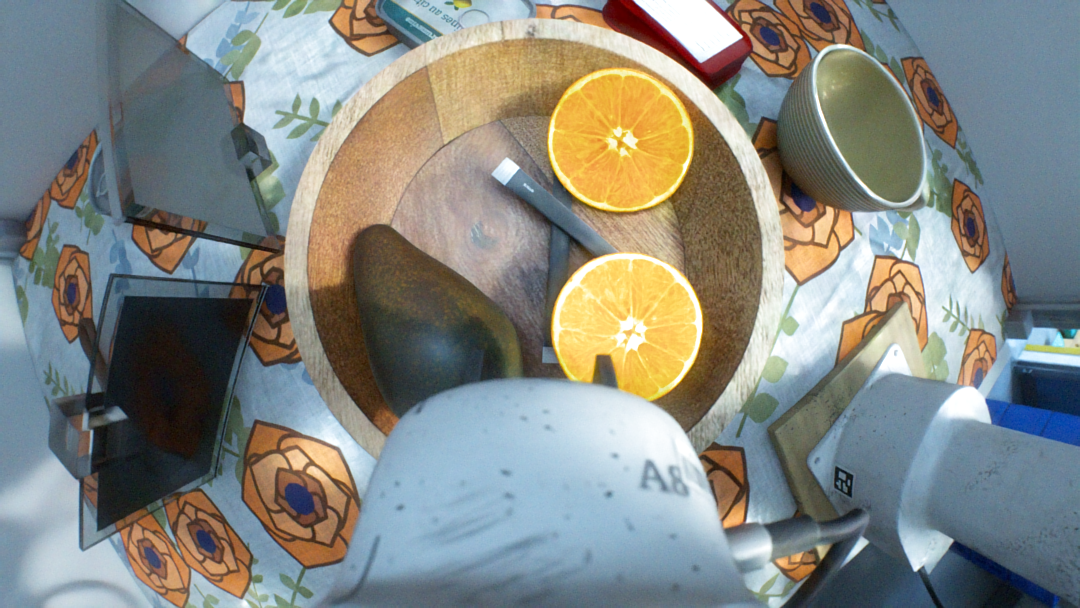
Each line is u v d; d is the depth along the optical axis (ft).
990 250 0.837
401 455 0.205
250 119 0.705
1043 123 0.546
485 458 0.186
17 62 0.351
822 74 0.621
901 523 0.485
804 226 0.777
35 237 0.635
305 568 0.695
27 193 0.583
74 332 0.651
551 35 0.533
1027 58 0.504
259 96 0.707
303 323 0.508
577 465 0.184
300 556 0.696
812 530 0.200
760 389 0.764
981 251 0.832
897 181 0.599
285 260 0.507
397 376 0.450
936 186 0.817
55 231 0.645
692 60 0.672
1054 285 0.684
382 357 0.461
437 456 0.193
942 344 0.809
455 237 0.648
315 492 0.704
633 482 0.180
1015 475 0.311
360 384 0.538
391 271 0.498
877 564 3.485
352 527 0.708
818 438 0.728
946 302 0.812
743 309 0.569
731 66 0.684
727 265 0.604
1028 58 0.501
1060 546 0.206
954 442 0.457
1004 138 0.693
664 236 0.666
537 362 0.652
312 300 0.514
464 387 0.251
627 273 0.553
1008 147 0.692
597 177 0.592
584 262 0.658
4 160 0.460
